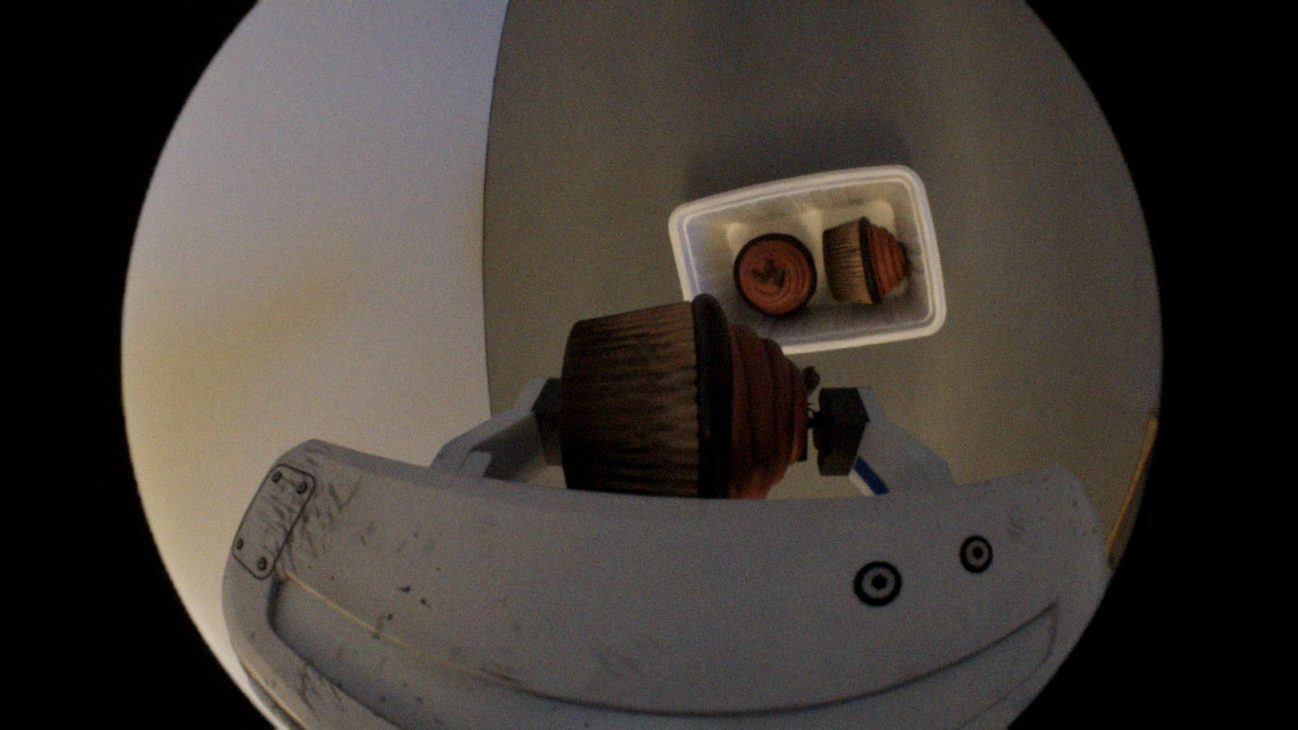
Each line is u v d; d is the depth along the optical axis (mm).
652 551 59
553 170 430
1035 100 167
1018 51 146
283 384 285
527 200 454
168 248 113
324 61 217
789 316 342
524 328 501
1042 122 174
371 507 64
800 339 296
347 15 204
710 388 90
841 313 316
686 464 91
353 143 298
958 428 309
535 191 446
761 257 309
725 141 346
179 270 139
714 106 339
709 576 55
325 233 302
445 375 485
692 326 102
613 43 358
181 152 79
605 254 429
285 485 65
